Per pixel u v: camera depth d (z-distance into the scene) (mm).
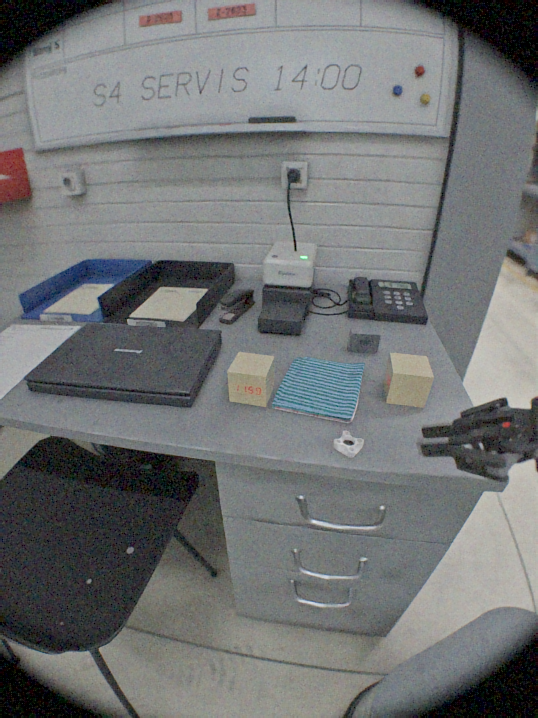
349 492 512
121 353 646
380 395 584
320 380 608
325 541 597
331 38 715
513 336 2278
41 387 588
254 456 476
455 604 902
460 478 432
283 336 769
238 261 1081
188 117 868
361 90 768
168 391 547
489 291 939
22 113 927
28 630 471
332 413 530
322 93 787
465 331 1017
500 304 2758
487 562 1000
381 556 597
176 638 855
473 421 377
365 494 509
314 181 918
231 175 947
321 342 743
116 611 524
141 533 657
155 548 623
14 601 531
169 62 798
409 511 514
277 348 724
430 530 532
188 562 1046
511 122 706
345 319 839
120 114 886
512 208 811
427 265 1112
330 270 1045
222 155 924
